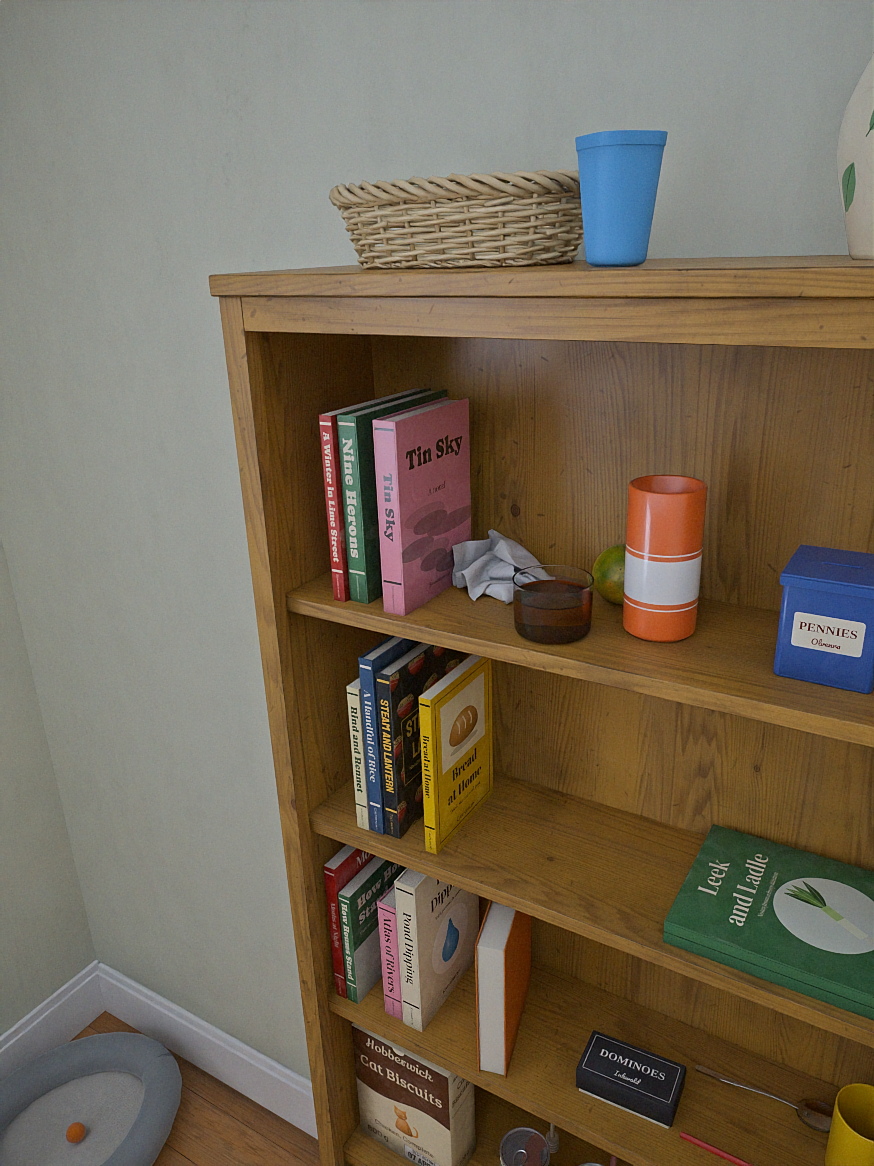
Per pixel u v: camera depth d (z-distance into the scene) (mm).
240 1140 1902
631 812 1164
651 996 1250
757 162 869
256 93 1142
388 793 1109
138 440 1484
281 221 1187
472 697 1110
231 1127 1931
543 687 1172
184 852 1831
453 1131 1313
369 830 1146
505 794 1210
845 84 811
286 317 885
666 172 915
